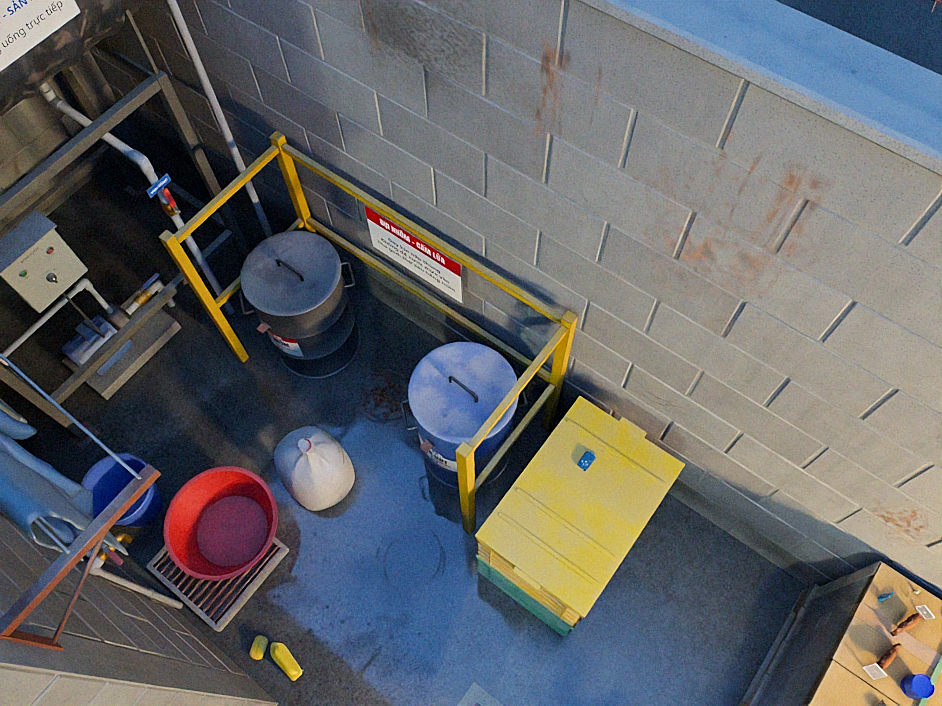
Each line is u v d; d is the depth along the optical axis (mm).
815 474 2274
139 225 3780
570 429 2587
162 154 3985
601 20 1504
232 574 2803
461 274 2628
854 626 2245
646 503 2466
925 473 1930
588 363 2675
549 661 2827
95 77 3611
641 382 2533
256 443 3245
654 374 2438
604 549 2398
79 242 3744
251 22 2377
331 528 3073
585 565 2382
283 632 2897
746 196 1615
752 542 2934
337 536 3058
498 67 1806
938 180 1297
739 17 1398
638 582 2948
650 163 1726
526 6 1602
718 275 1868
